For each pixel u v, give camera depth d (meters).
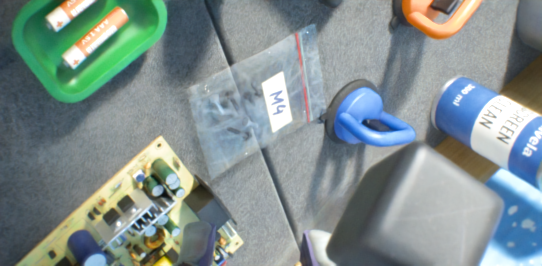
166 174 0.414
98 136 0.395
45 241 0.401
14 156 0.365
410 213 0.114
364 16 0.493
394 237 0.112
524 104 0.657
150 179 0.425
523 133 0.531
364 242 0.112
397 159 0.120
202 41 0.412
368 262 0.117
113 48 0.369
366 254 0.114
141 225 0.418
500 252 0.570
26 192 0.380
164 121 0.422
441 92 0.595
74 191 0.402
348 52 0.500
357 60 0.510
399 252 0.111
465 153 0.631
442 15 0.552
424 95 0.587
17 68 0.343
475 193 0.118
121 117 0.400
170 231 0.438
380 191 0.117
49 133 0.373
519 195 0.609
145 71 0.396
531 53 0.680
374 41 0.512
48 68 0.349
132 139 0.412
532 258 0.556
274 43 0.450
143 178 0.422
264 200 0.517
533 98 0.660
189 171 0.455
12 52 0.337
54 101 0.366
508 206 0.603
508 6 0.611
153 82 0.403
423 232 0.113
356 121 0.497
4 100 0.346
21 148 0.365
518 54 0.663
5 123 0.352
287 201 0.535
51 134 0.374
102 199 0.413
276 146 0.497
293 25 0.453
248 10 0.423
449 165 0.119
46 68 0.346
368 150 0.572
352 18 0.486
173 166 0.440
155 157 0.427
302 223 0.560
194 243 0.252
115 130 0.401
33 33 0.336
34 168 0.377
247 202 0.506
